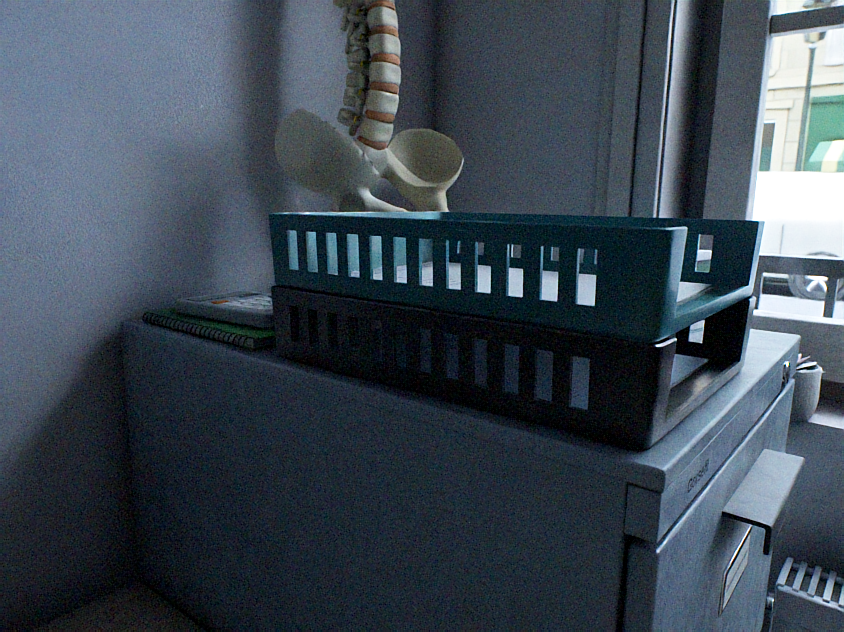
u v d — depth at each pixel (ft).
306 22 2.904
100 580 2.473
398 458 1.509
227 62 2.614
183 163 2.519
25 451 2.197
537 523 1.282
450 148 3.000
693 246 1.833
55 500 2.298
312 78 2.974
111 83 2.263
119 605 2.333
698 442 1.260
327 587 1.757
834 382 2.864
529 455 1.271
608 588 1.199
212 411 2.012
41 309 2.178
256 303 2.188
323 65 3.015
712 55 3.129
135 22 2.301
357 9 2.599
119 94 2.290
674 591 1.264
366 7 2.627
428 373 1.482
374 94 2.627
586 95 3.130
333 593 1.743
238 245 2.772
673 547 1.211
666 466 1.121
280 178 2.903
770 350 2.029
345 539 1.678
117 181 2.324
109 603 2.343
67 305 2.243
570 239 1.195
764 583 2.366
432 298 1.438
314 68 2.975
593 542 1.206
